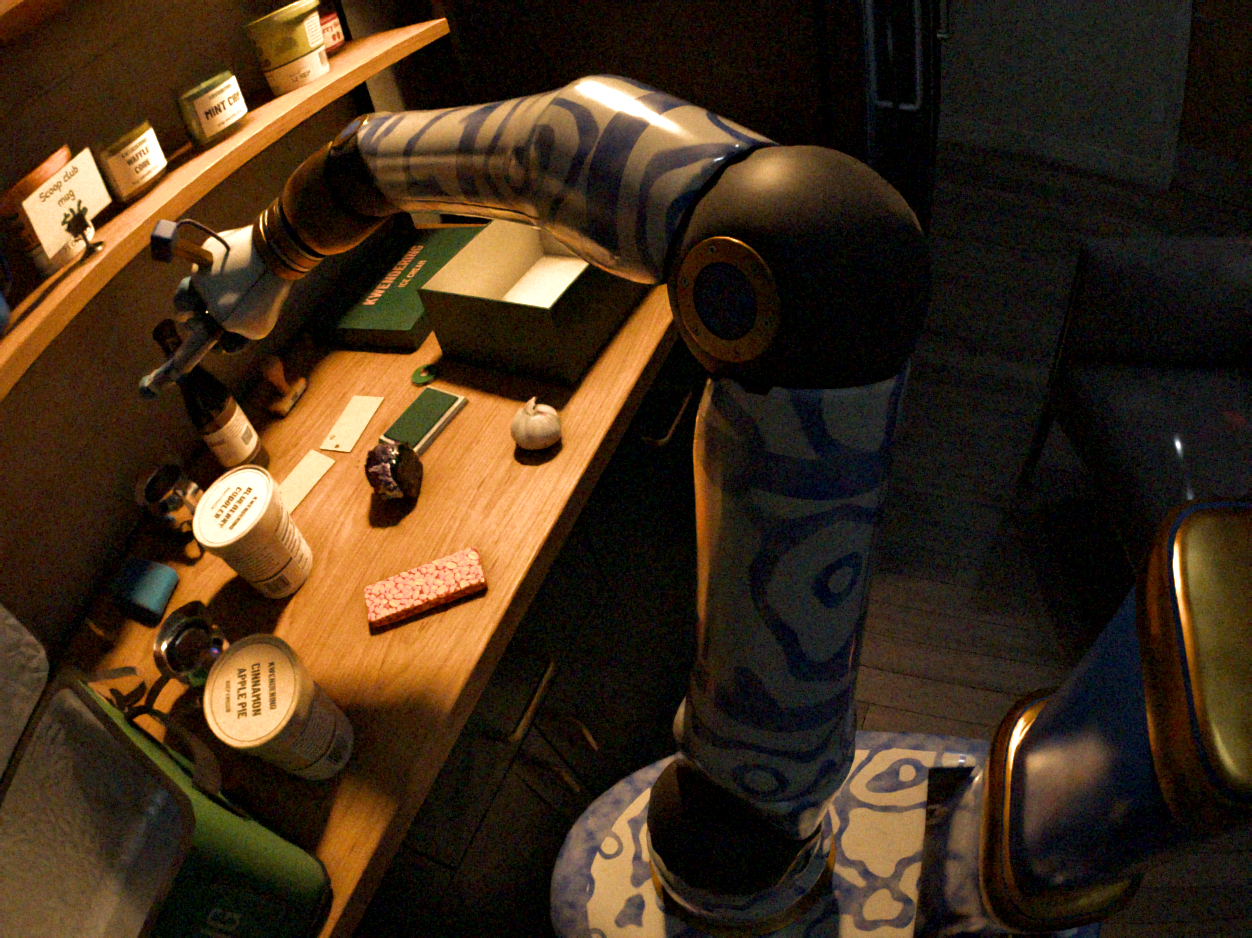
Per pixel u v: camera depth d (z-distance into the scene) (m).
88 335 0.644
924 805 0.529
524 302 0.923
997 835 0.339
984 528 1.603
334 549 0.685
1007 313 2.127
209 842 0.318
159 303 0.742
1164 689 0.187
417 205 0.378
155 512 0.683
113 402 0.698
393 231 1.084
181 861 0.291
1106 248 1.149
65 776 0.380
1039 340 2.019
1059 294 2.160
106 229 0.520
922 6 1.210
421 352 0.892
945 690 1.346
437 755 0.538
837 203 0.207
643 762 1.201
